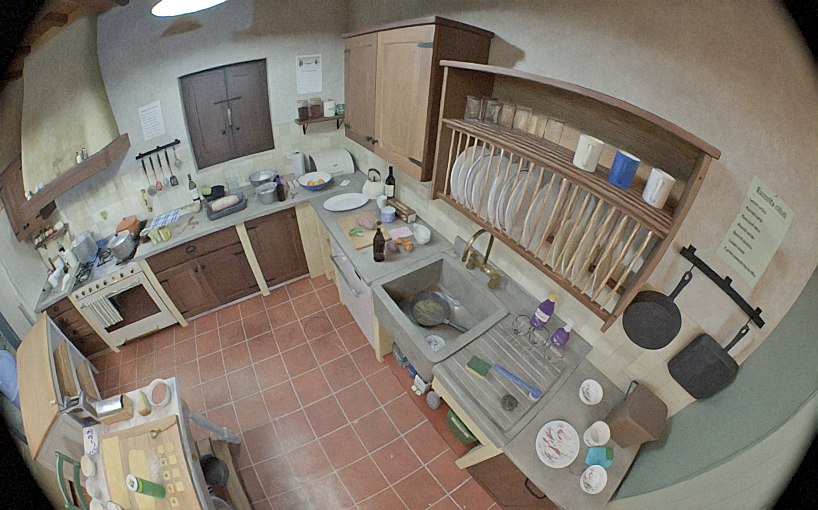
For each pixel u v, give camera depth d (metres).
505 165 1.042
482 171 0.971
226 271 1.927
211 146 1.855
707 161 0.314
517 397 0.930
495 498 1.042
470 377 1.007
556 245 0.813
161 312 1.634
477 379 0.997
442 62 0.848
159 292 1.566
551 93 0.827
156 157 1.487
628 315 0.765
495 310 1.325
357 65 1.322
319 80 2.044
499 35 0.901
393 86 1.121
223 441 1.095
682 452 0.399
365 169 2.428
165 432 0.586
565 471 0.651
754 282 0.350
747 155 0.309
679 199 0.545
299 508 0.999
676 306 0.605
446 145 1.082
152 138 1.383
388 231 1.745
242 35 1.409
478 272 1.497
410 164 1.222
